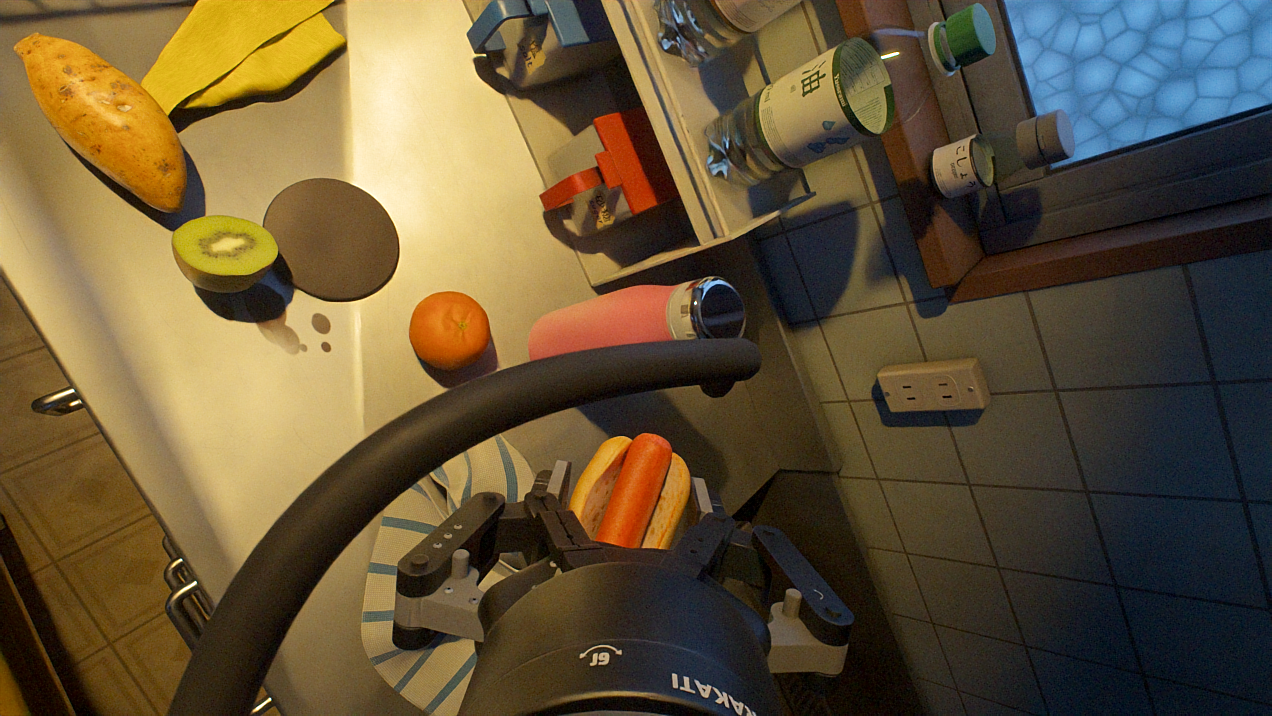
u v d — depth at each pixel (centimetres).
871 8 47.5
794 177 60.0
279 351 44.2
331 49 47.9
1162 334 44.8
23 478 91.1
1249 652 49.9
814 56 53.6
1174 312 43.7
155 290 40.1
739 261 66.8
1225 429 44.6
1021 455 56.1
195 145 42.4
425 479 49.5
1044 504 56.6
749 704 11.4
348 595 45.1
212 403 41.3
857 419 67.3
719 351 8.4
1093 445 51.4
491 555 22.2
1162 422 47.2
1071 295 47.8
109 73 36.5
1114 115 47.2
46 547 91.7
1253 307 40.7
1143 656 56.3
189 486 40.1
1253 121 41.2
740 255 66.4
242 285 40.2
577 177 52.2
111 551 96.2
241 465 41.9
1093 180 48.6
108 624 95.0
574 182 52.3
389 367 48.8
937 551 67.5
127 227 39.6
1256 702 51.2
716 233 49.9
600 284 60.5
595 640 11.8
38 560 91.1
